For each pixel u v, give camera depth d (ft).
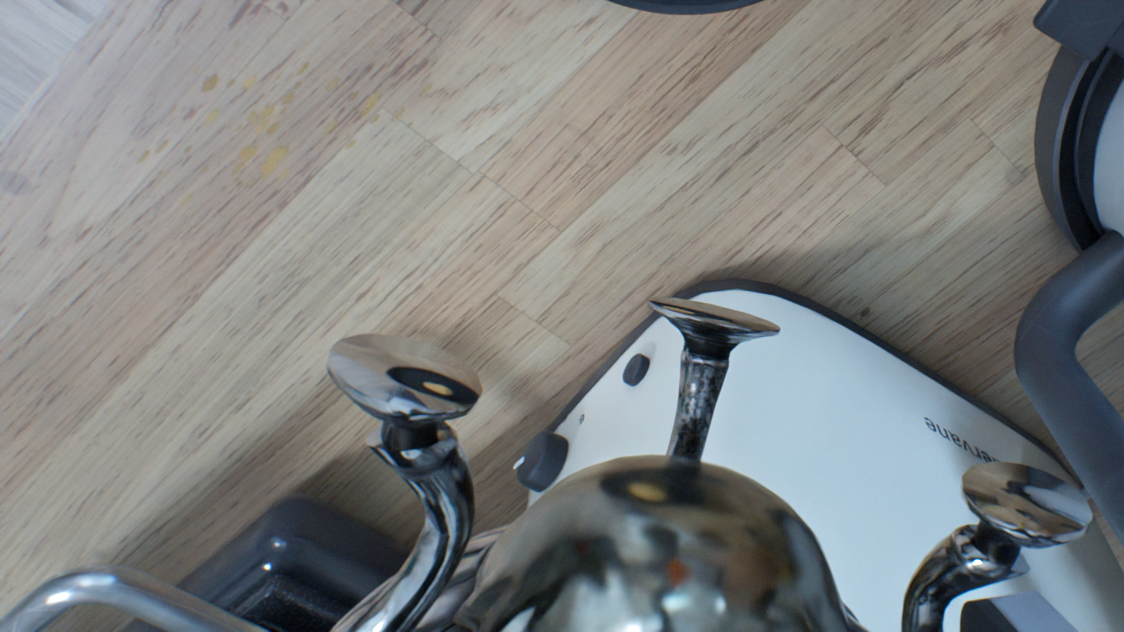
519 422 1.394
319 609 1.259
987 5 1.187
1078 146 1.251
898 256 1.353
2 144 1.087
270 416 1.323
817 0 1.151
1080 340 1.483
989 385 1.500
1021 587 1.100
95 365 1.243
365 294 1.252
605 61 1.148
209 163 1.134
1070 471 1.625
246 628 1.061
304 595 1.253
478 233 1.234
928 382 1.383
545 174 1.208
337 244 1.211
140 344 1.238
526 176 1.205
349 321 1.268
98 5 3.808
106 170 1.120
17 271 1.164
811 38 1.173
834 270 1.348
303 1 1.061
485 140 1.173
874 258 1.348
